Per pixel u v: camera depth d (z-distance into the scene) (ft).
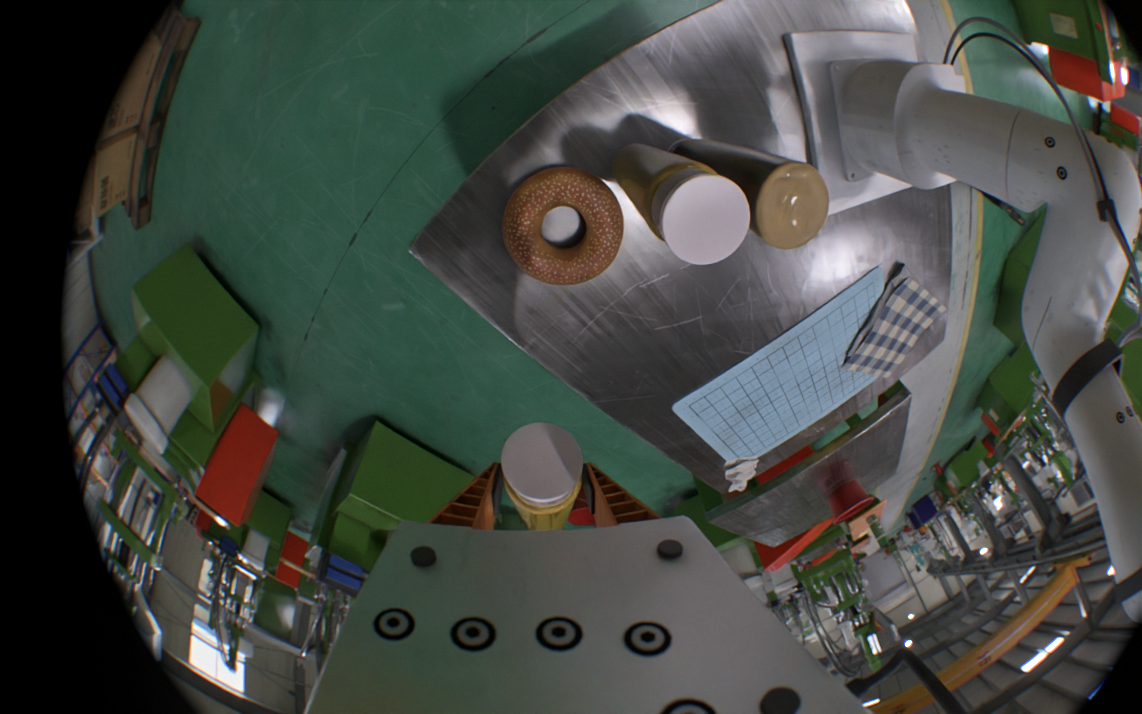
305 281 2.938
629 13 2.169
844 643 51.365
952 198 3.892
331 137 2.118
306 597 7.808
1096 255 0.166
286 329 3.197
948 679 7.622
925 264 1.257
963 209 4.061
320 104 1.833
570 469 0.471
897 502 19.020
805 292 1.224
